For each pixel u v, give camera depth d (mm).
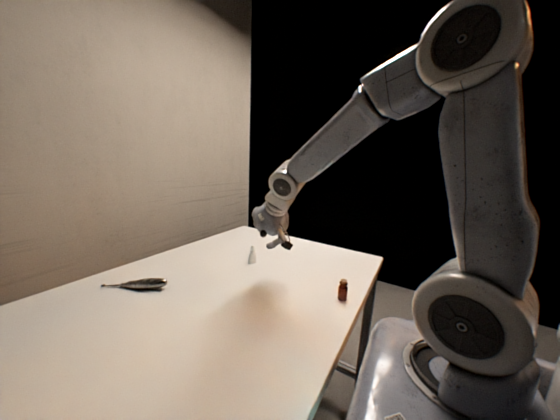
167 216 1200
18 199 748
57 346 457
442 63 267
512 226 241
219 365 431
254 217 619
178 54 1131
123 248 1039
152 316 553
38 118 760
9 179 725
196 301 617
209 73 1297
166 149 1146
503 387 251
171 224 1226
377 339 400
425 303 298
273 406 364
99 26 861
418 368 324
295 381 407
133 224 1062
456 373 276
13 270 760
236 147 1559
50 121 785
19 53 708
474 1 244
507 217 245
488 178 255
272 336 507
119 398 366
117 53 919
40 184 786
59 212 837
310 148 437
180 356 447
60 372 404
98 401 360
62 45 784
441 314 285
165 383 393
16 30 696
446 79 267
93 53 857
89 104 867
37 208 788
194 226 1355
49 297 606
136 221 1071
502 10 229
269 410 358
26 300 590
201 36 1223
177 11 1098
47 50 756
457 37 254
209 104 1326
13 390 371
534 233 236
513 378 252
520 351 237
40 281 819
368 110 354
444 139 281
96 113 889
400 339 395
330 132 403
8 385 378
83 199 892
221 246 1001
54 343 464
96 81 875
